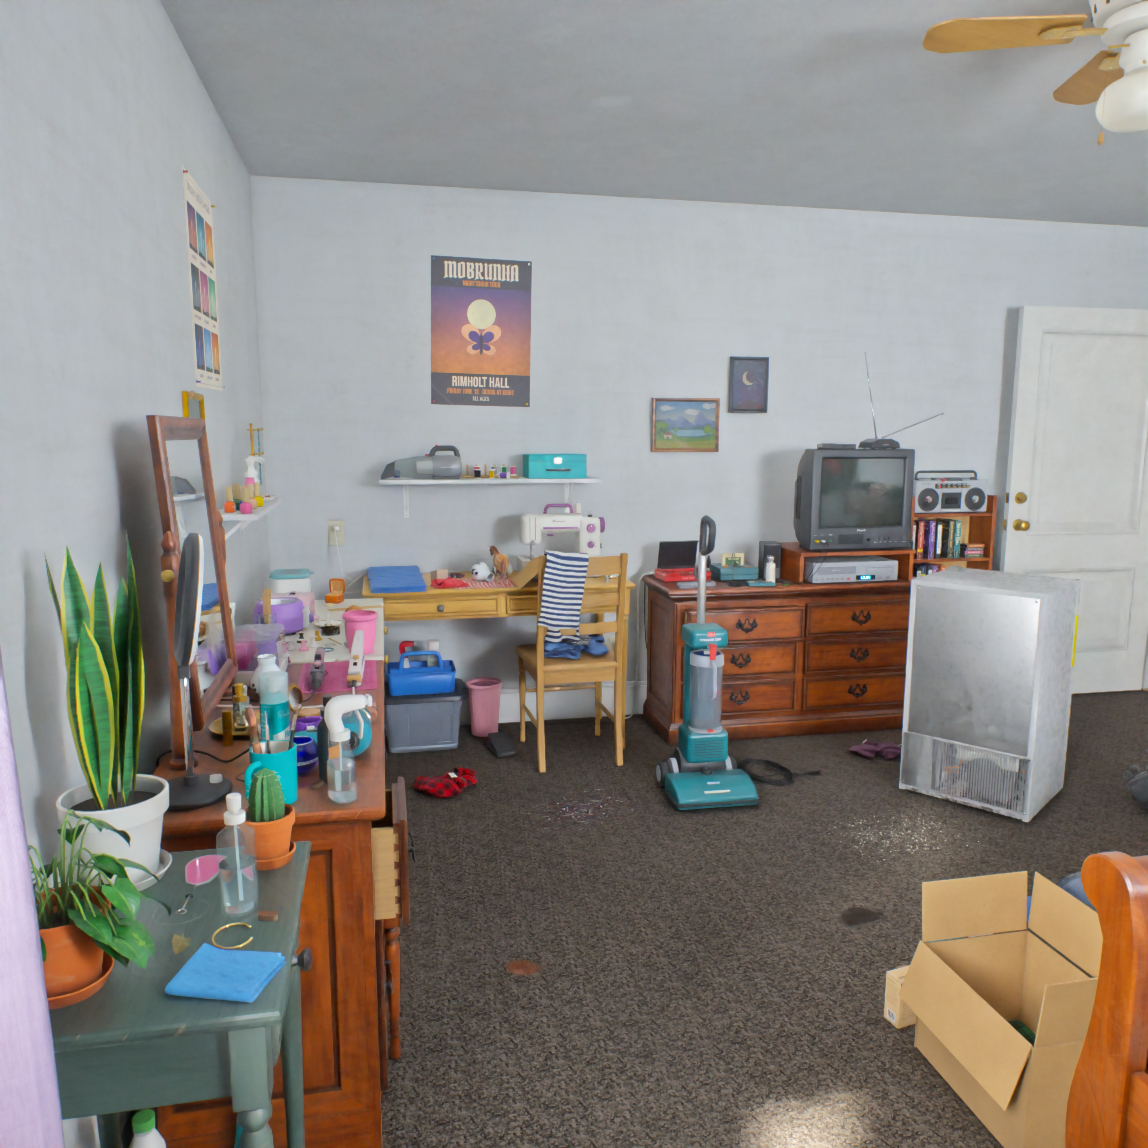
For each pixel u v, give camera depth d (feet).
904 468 13.834
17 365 4.392
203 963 3.756
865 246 14.848
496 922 8.731
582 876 9.641
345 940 5.392
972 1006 6.182
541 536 14.463
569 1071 6.697
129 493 6.261
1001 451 15.931
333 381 13.461
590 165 12.295
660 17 7.909
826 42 8.406
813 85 9.446
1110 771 12.681
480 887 9.402
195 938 4.007
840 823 10.957
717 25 8.061
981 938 6.936
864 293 14.967
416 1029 7.164
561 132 10.947
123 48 6.451
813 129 10.814
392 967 6.673
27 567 4.440
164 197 7.572
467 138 11.179
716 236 14.316
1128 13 6.988
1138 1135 4.908
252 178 12.826
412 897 9.196
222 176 10.503
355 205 13.158
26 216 4.562
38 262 4.706
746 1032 7.139
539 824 10.917
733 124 10.646
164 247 7.517
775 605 13.783
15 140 4.451
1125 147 11.462
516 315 13.858
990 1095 5.827
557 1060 6.814
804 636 13.946
